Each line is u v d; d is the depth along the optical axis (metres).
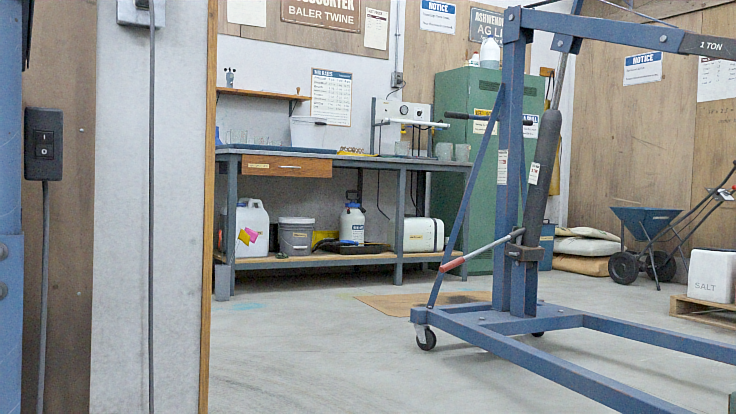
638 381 2.323
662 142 5.038
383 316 3.270
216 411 1.875
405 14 4.961
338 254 4.168
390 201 4.989
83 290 1.143
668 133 4.993
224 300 3.528
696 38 1.911
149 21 1.136
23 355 1.100
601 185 5.553
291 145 4.414
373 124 4.663
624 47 5.366
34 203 1.097
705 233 4.719
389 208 4.988
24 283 1.096
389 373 2.299
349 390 2.098
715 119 4.664
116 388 1.189
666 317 3.527
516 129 2.631
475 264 4.837
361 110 4.815
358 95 4.795
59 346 1.127
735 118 4.538
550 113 2.420
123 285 1.185
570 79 5.893
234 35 4.284
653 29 2.032
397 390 2.115
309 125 3.985
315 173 3.895
